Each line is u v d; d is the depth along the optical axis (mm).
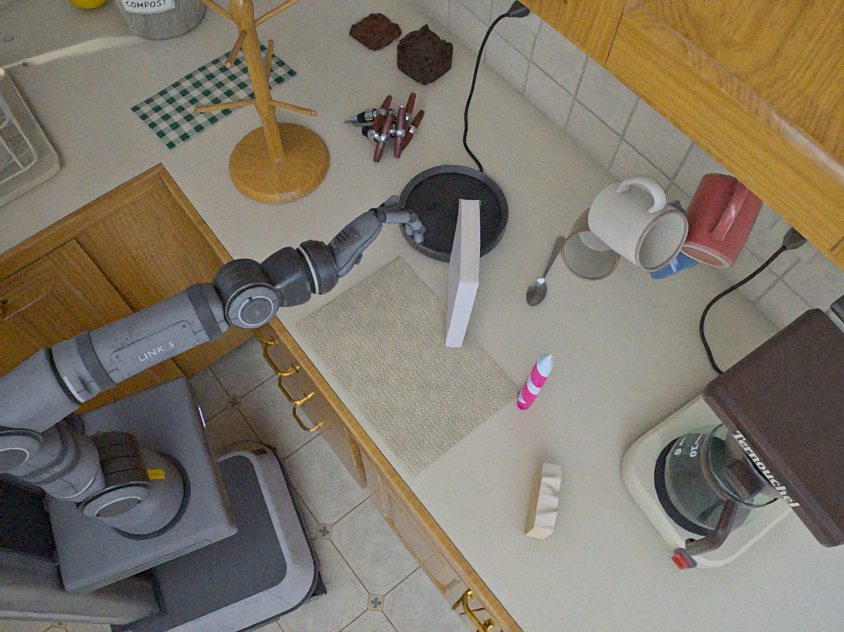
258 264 736
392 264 1028
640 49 518
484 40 1045
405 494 871
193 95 1178
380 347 964
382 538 1711
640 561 840
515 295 1013
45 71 1205
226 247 1036
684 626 804
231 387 1887
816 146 444
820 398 606
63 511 1032
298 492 1758
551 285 1023
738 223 749
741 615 810
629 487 868
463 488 877
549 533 804
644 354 974
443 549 843
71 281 1184
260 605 1422
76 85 1189
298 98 1184
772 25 415
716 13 444
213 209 1068
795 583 829
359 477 1515
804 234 513
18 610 901
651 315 1004
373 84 1205
